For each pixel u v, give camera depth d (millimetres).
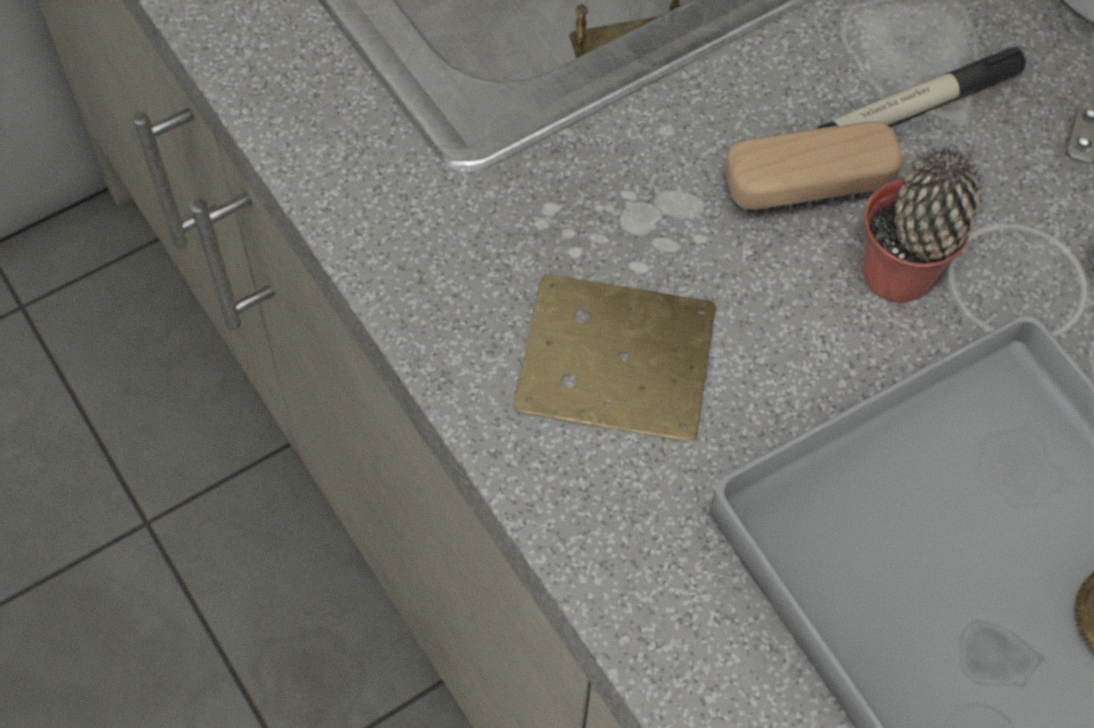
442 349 848
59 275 1932
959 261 883
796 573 785
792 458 810
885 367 848
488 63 1162
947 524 800
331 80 935
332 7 958
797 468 813
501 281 869
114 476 1803
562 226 888
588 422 826
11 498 1787
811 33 961
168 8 959
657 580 786
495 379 839
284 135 915
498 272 872
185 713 1671
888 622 774
